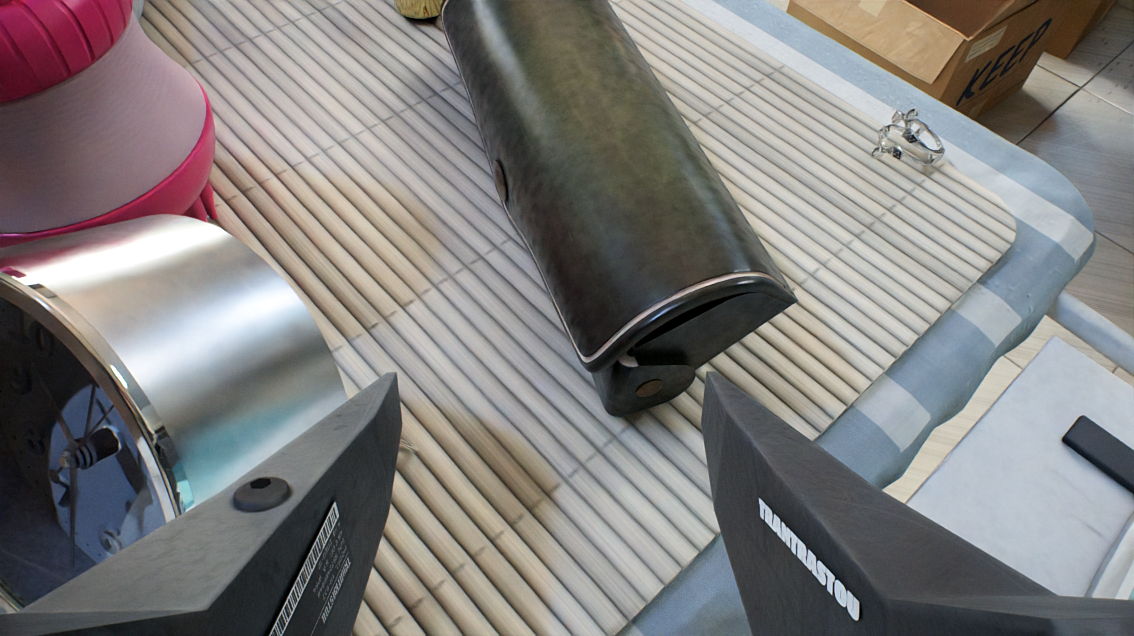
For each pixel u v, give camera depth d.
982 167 0.283
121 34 0.184
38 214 0.188
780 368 0.223
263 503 0.085
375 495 0.111
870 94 0.305
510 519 0.194
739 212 0.212
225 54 0.298
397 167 0.265
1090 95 1.767
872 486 0.091
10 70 0.163
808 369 0.224
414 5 0.305
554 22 0.244
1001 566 0.077
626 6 0.327
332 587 0.097
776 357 0.226
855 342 0.230
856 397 0.219
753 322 0.199
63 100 0.177
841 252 0.251
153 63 0.201
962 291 0.243
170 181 0.202
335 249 0.243
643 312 0.184
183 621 0.066
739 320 0.195
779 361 0.225
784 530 0.093
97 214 0.193
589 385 0.218
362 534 0.107
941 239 0.256
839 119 0.289
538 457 0.204
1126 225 1.528
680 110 0.289
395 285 0.236
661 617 0.185
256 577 0.078
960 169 0.282
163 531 0.081
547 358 0.222
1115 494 0.222
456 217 0.253
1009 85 1.689
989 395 1.284
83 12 0.169
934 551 0.079
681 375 0.202
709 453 0.123
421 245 0.245
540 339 0.226
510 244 0.247
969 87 1.518
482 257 0.243
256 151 0.267
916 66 1.421
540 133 0.224
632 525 0.194
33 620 0.061
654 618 0.185
